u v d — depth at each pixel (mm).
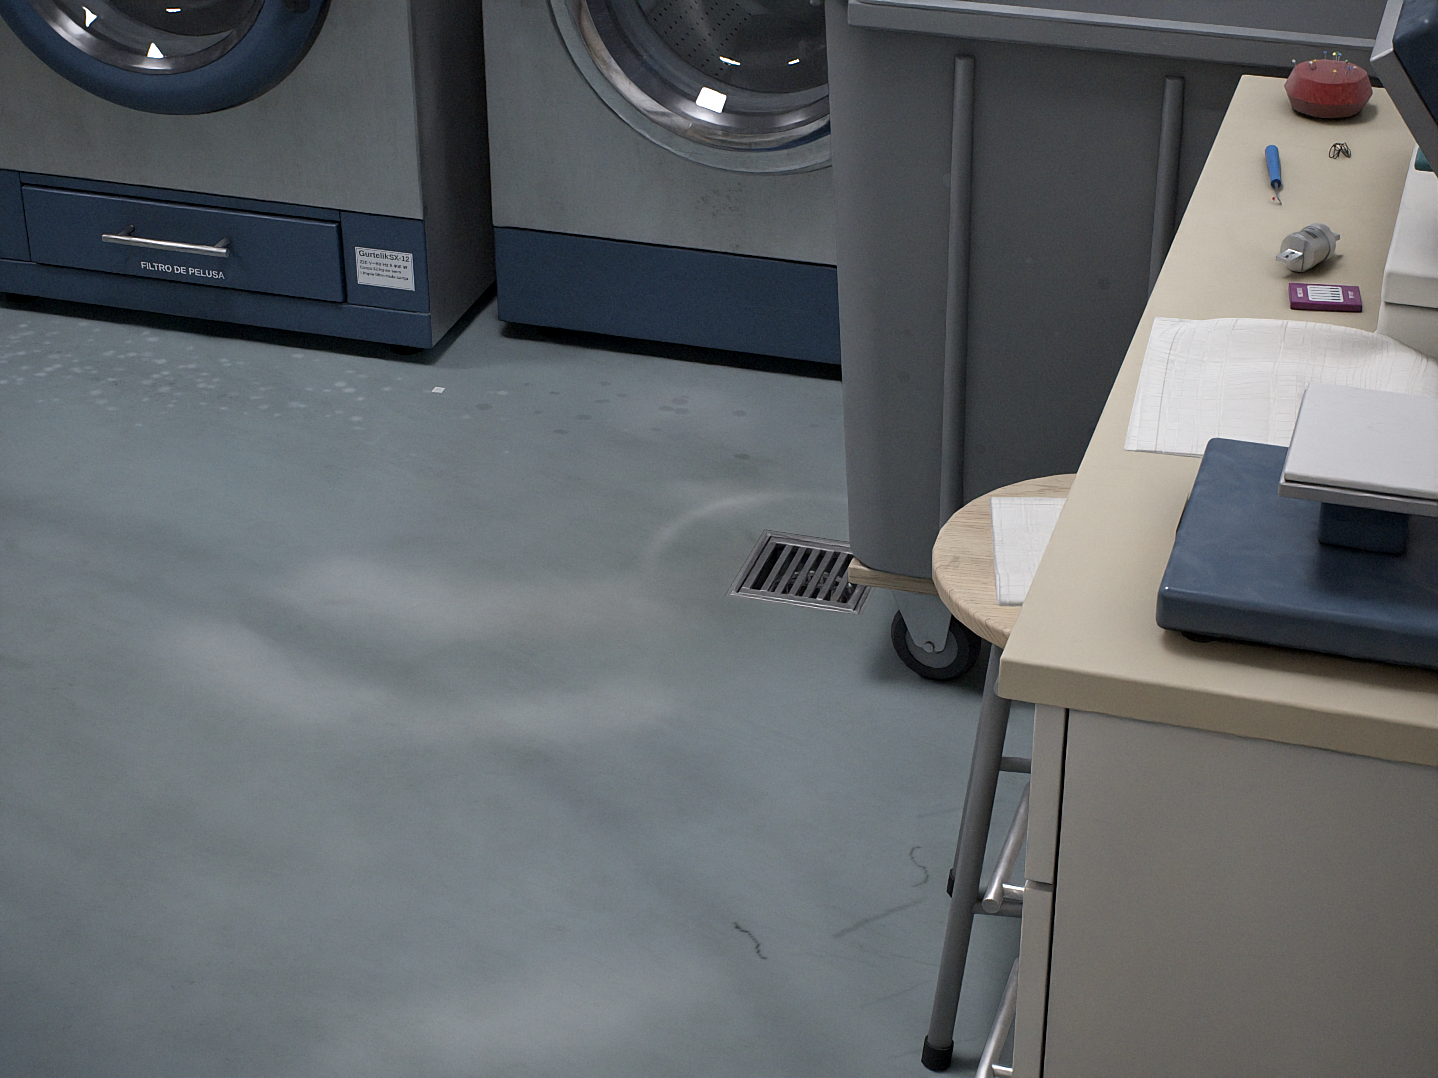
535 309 3629
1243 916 1586
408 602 3075
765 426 3449
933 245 2611
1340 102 2250
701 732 2843
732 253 3506
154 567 3146
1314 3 2927
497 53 3462
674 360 3617
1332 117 2261
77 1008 2457
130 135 3555
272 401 3517
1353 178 2158
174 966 2509
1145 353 1880
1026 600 1594
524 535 3208
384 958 2517
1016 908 2307
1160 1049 1650
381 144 3449
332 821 2707
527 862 2646
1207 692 1510
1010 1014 1905
